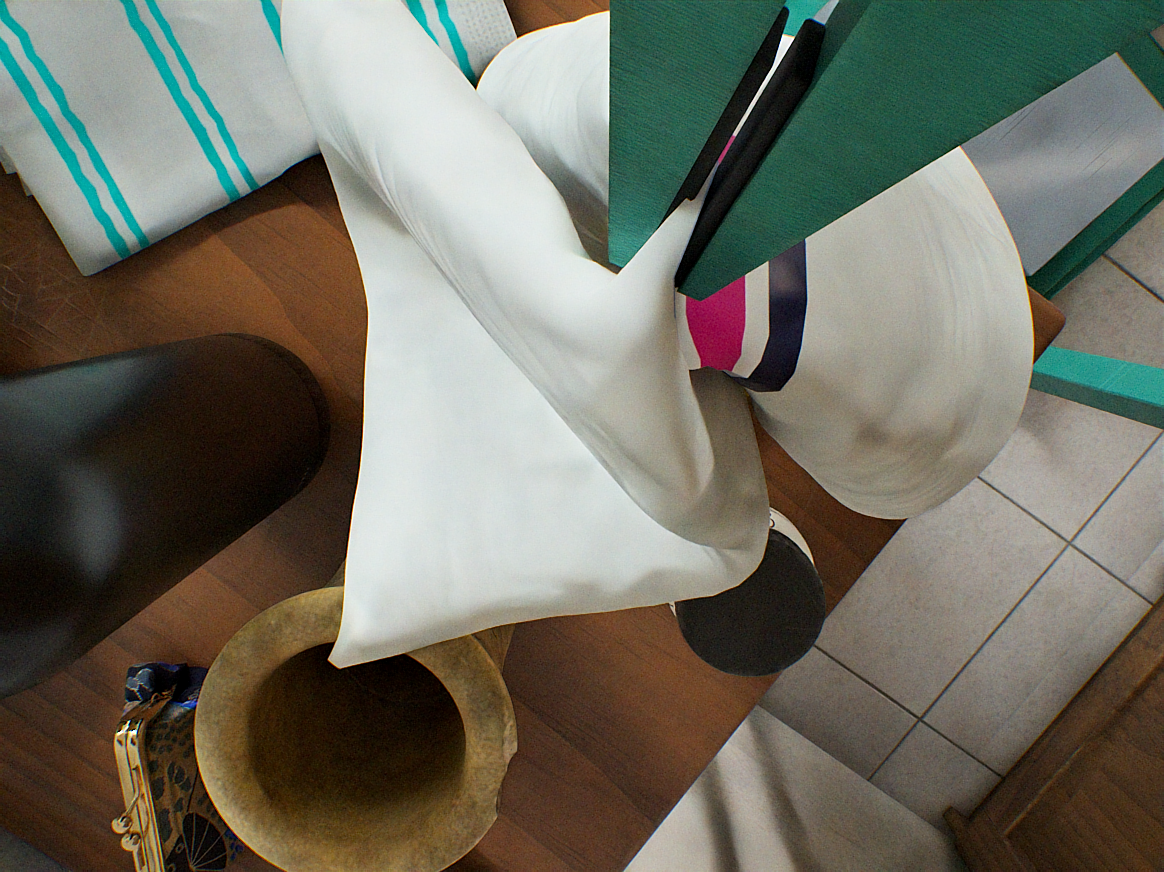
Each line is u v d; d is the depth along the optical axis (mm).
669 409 111
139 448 233
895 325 173
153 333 383
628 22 79
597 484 230
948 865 1230
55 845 425
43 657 203
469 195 126
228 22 342
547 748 410
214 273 378
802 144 85
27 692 412
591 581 234
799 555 343
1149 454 1233
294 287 378
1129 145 929
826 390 152
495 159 131
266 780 288
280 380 338
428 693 368
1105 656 1283
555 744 409
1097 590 1267
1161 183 1031
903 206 194
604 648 401
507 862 420
